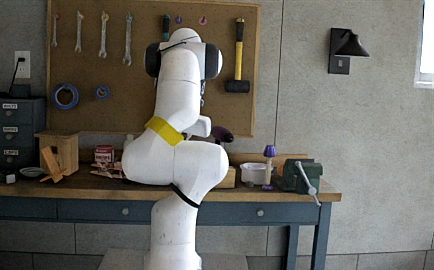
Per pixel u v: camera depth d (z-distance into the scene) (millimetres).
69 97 1909
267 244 2143
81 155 1961
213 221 1659
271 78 2014
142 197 1587
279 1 1962
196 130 1753
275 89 2024
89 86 1911
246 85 1907
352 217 2169
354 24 2014
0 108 1704
